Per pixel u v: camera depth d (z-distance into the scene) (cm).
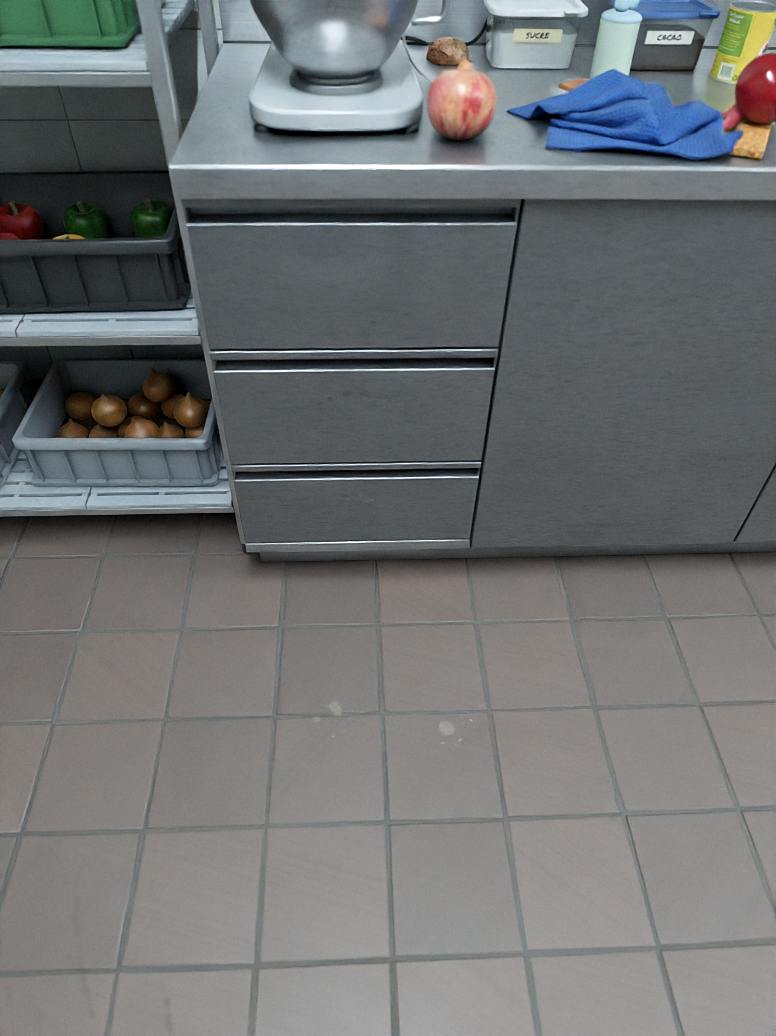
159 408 169.4
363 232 99.4
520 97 111.3
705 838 122.0
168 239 117.4
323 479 133.0
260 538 143.8
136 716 135.8
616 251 102.9
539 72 120.9
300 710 137.3
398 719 136.4
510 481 135.2
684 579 161.3
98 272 121.1
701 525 146.5
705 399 123.0
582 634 150.7
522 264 103.8
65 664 143.4
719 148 93.2
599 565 163.7
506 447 129.1
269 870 117.4
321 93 99.1
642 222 100.0
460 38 131.5
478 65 123.1
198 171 90.6
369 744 132.8
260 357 113.3
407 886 116.0
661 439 129.2
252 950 109.3
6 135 141.3
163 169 147.3
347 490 135.2
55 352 177.3
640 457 132.2
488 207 100.7
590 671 144.5
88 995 104.8
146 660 144.4
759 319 112.0
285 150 94.1
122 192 138.5
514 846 120.7
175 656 145.3
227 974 107.0
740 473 136.2
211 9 125.5
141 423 150.8
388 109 95.6
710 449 131.4
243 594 156.3
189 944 109.7
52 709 136.6
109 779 127.3
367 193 93.4
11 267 119.4
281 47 95.7
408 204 96.9
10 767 128.4
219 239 99.3
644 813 125.0
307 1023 103.0
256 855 118.9
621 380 119.4
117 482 154.6
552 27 121.8
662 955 109.8
